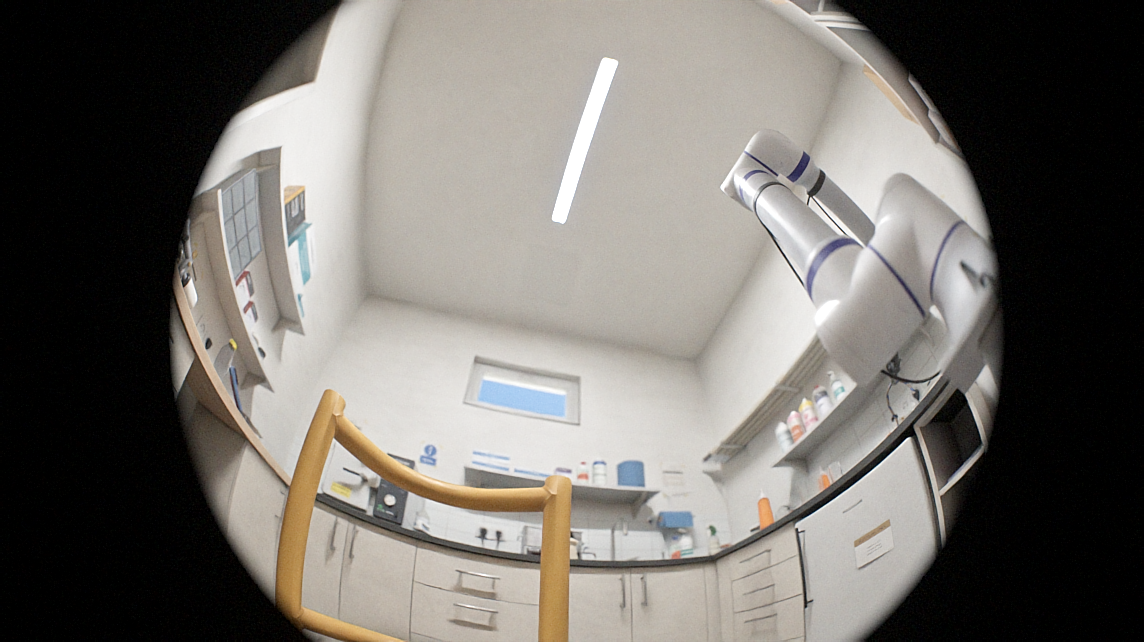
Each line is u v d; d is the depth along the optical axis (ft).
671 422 8.852
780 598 2.713
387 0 3.044
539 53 5.218
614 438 8.079
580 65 5.447
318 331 6.386
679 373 10.256
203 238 1.885
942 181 2.487
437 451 6.577
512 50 5.121
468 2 4.062
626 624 3.408
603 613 3.502
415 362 7.988
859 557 1.923
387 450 6.175
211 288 2.346
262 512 2.271
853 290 1.354
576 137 6.577
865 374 1.353
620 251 8.435
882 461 2.226
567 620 2.278
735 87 5.530
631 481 6.653
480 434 7.206
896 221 1.094
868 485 2.284
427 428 6.885
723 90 5.626
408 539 3.561
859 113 4.279
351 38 3.058
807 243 1.832
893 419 2.948
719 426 8.722
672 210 7.688
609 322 9.885
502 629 3.004
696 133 6.404
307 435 2.190
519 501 3.231
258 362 3.448
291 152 3.446
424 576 3.248
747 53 4.864
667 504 7.088
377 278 8.763
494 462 6.256
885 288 1.170
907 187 1.006
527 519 6.093
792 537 3.096
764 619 2.723
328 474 3.856
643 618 3.512
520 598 3.438
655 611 3.621
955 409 2.076
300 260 4.352
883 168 3.984
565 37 4.969
